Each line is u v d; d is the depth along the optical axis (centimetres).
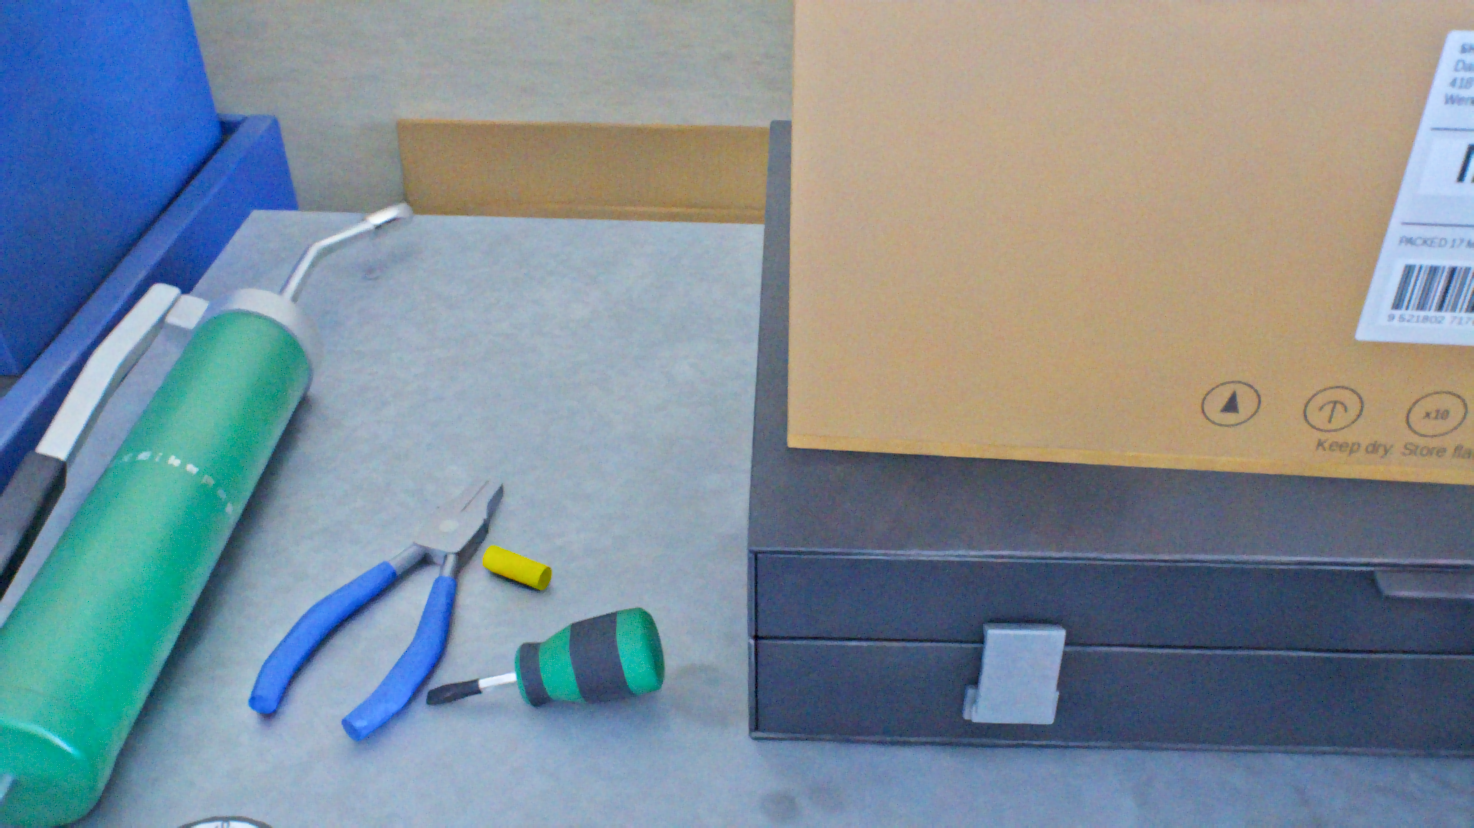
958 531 44.6
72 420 57.7
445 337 71.6
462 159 117.7
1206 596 44.4
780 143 68.2
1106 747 49.0
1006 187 41.4
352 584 54.9
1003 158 40.9
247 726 50.5
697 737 49.9
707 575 56.8
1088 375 45.1
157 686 52.2
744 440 64.2
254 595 56.1
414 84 116.2
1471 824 46.4
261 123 103.0
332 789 48.2
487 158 117.4
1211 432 46.0
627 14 111.1
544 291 75.2
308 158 121.2
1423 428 45.0
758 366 52.5
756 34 111.2
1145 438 46.4
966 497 46.0
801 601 45.4
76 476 62.6
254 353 61.4
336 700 51.5
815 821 46.8
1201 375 44.7
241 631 54.5
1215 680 46.7
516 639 53.9
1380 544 43.8
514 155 117.1
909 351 45.3
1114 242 42.1
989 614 45.3
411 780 48.4
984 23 38.5
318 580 56.8
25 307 78.2
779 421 49.5
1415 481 46.3
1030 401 46.0
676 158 116.1
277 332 63.2
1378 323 42.9
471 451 63.7
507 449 63.8
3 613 55.4
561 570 57.1
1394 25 37.4
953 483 46.6
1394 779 48.0
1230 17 37.7
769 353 53.1
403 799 47.8
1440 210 40.4
